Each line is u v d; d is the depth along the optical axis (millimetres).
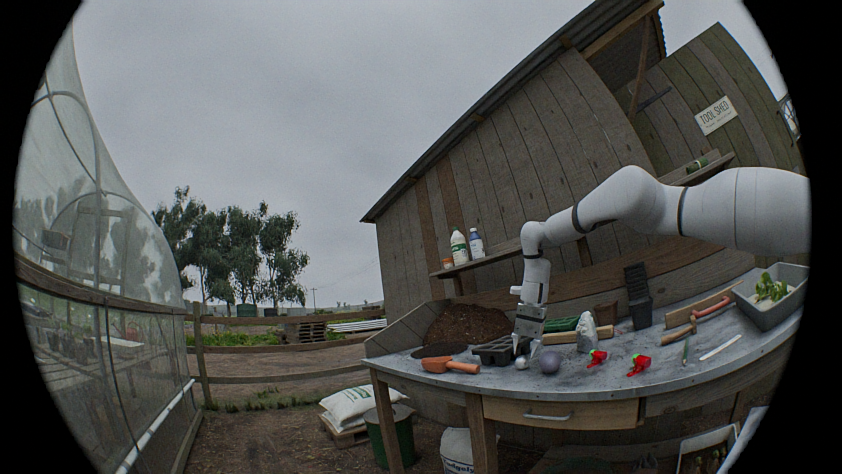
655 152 831
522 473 765
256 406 1851
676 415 382
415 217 2102
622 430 591
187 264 31841
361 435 1521
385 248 2466
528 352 722
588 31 882
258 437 1256
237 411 1673
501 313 1199
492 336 1085
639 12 595
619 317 723
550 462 633
